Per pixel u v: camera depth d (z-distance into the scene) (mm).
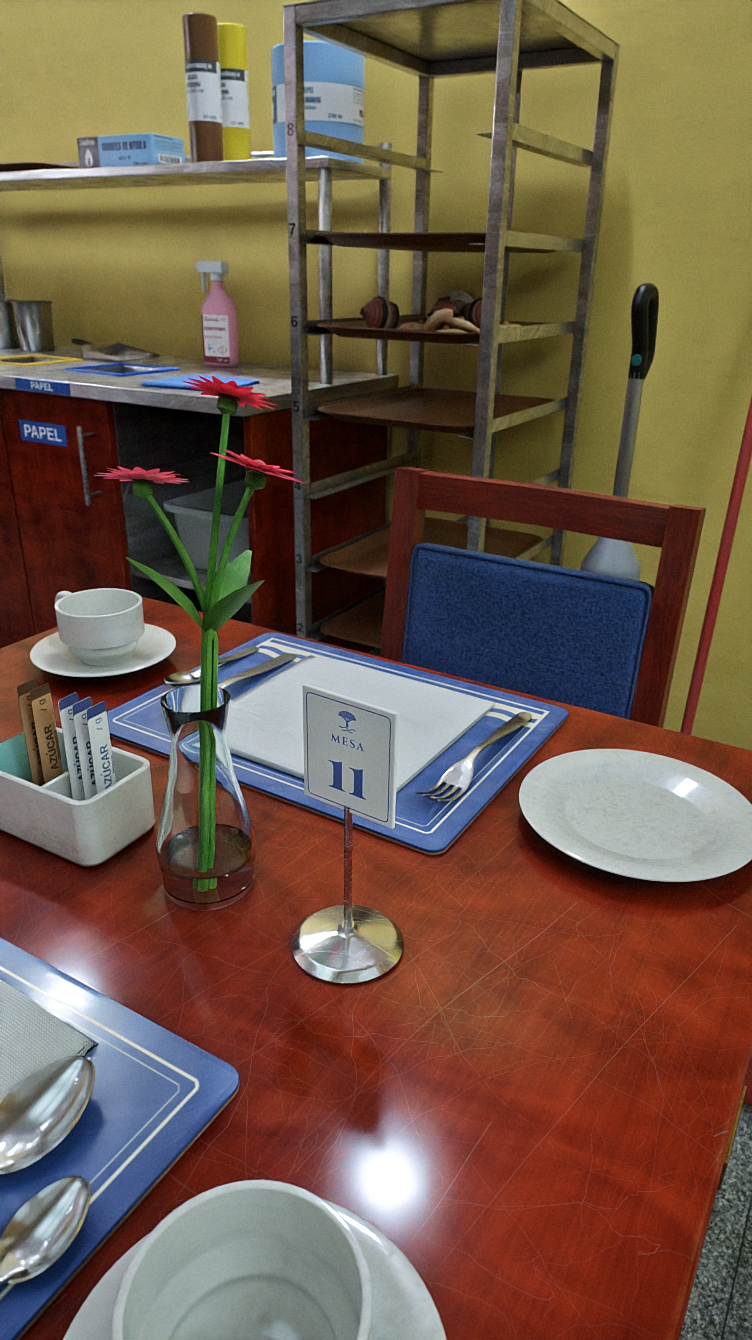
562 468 1927
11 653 939
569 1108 440
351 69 1749
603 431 1931
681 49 1615
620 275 1802
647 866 598
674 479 1891
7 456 2085
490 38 1581
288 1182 402
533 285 1897
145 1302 311
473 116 1838
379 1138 423
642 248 1764
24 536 2155
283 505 1869
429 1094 446
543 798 674
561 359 1922
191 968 523
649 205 1731
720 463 1832
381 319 1618
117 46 2205
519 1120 433
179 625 1021
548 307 1897
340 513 2071
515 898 587
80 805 582
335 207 2063
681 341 1788
